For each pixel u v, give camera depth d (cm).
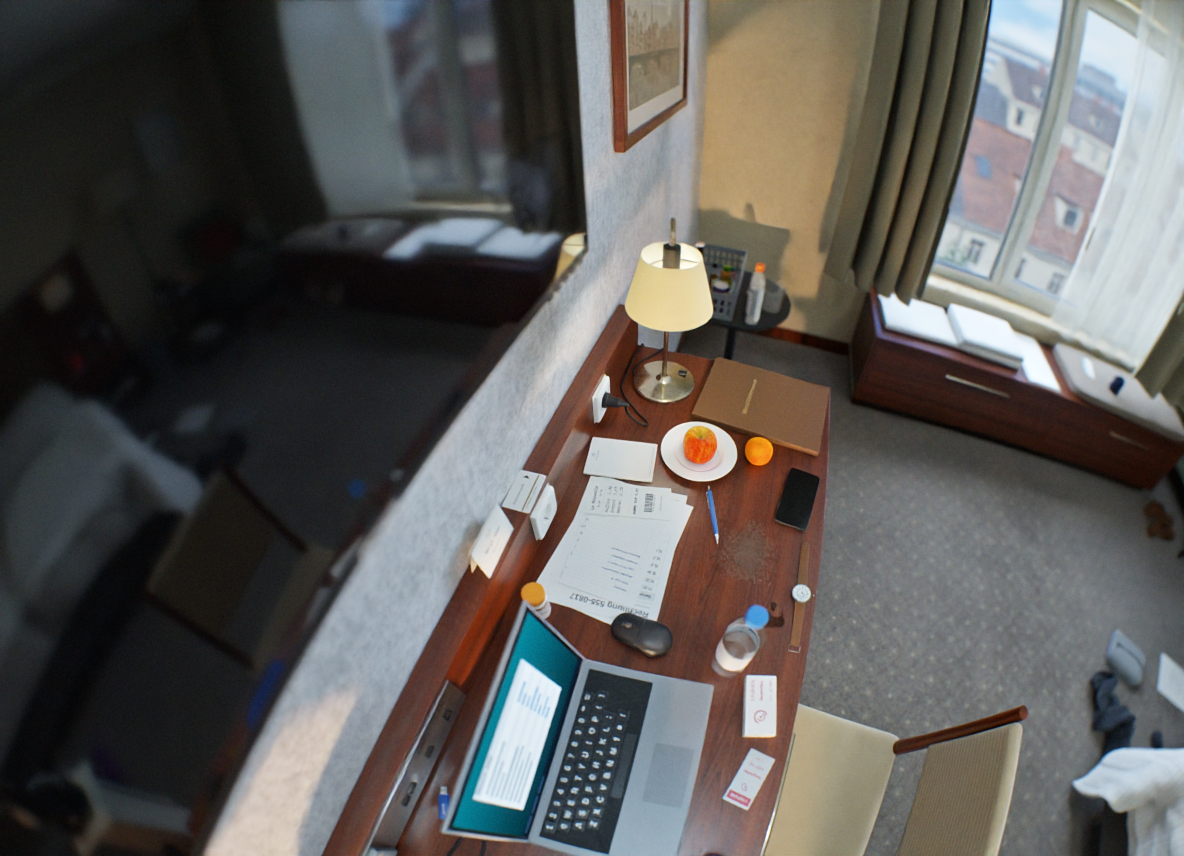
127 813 12.7
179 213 15.0
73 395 12.0
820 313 238.3
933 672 135.1
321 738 46.5
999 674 128.9
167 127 12.5
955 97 112.1
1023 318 184.6
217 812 19.8
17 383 9.1
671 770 64.6
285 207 21.1
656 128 122.5
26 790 6.8
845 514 182.6
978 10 84.0
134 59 9.2
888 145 141.5
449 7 25.7
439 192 33.4
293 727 41.7
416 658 67.3
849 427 213.9
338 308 27.5
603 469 106.4
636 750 67.2
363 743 55.4
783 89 164.8
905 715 126.9
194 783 18.4
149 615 16.8
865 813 75.6
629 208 117.5
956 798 55.8
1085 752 97.5
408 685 64.4
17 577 9.3
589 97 77.7
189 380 18.2
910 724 124.4
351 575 34.0
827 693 136.5
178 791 17.0
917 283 167.7
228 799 21.0
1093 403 155.5
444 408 42.5
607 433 114.3
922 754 116.6
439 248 35.7
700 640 80.9
